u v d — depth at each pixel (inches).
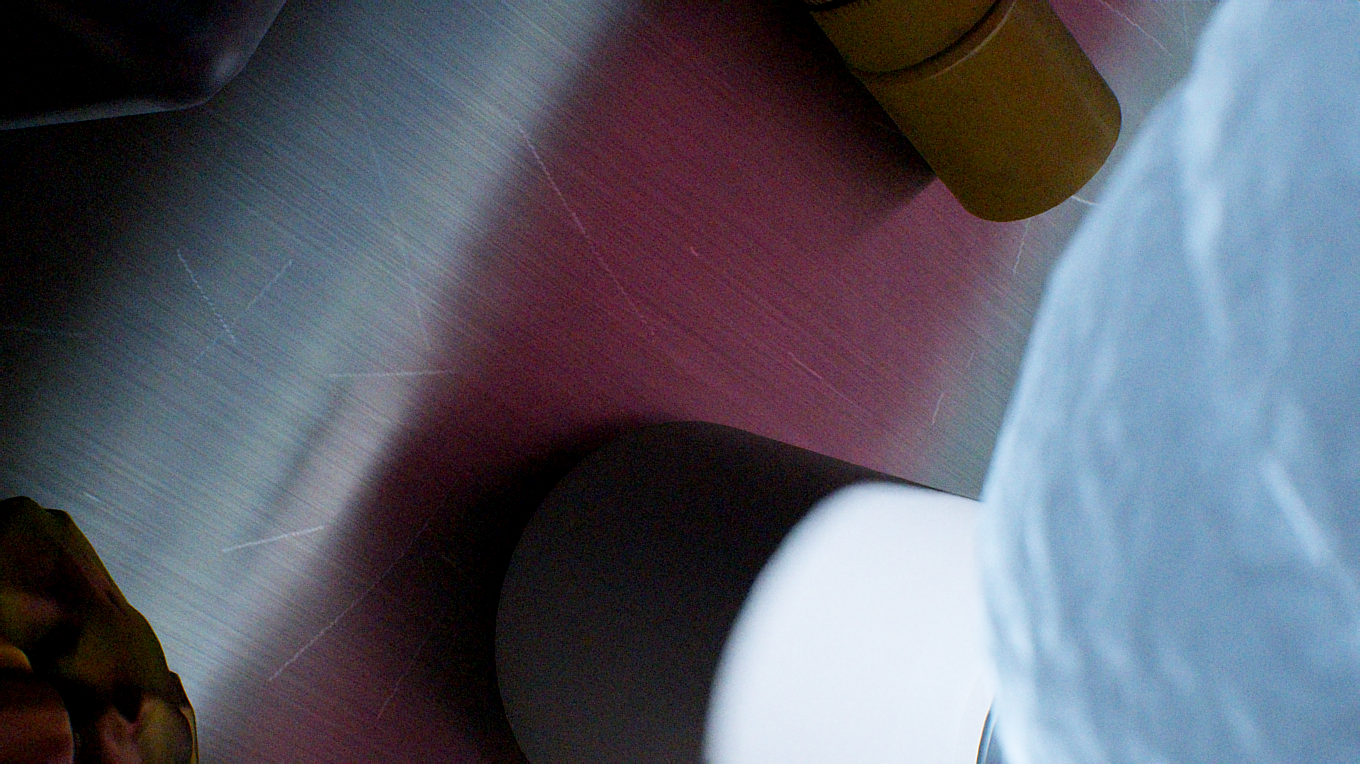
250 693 10.72
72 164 10.05
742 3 12.05
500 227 11.32
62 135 10.01
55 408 10.08
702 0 11.90
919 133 11.99
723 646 9.74
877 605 9.17
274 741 10.80
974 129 11.79
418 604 11.20
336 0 10.73
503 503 11.43
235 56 7.10
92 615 8.07
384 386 11.02
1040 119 11.81
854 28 11.46
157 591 10.42
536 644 10.88
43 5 6.79
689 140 11.92
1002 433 13.29
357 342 10.92
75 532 8.52
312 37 10.67
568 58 11.47
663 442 11.27
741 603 9.77
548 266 11.49
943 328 12.98
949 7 11.33
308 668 10.88
